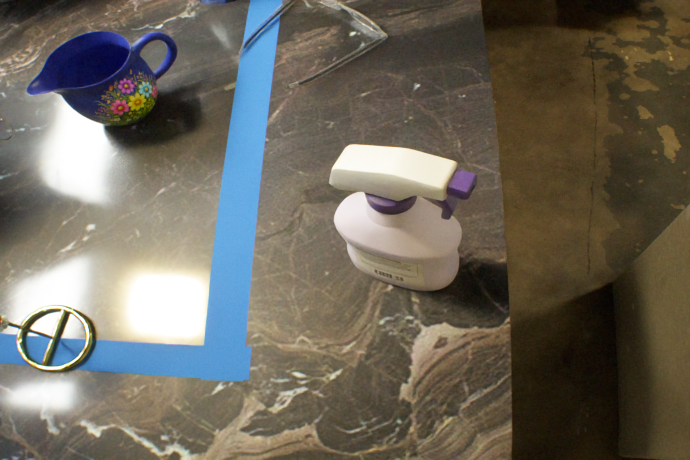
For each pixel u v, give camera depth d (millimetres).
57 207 762
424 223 532
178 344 677
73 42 721
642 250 1528
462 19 813
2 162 800
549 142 1673
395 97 773
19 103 838
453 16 816
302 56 813
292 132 768
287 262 702
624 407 1323
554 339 1466
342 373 648
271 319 678
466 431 610
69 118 815
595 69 1751
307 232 714
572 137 1672
